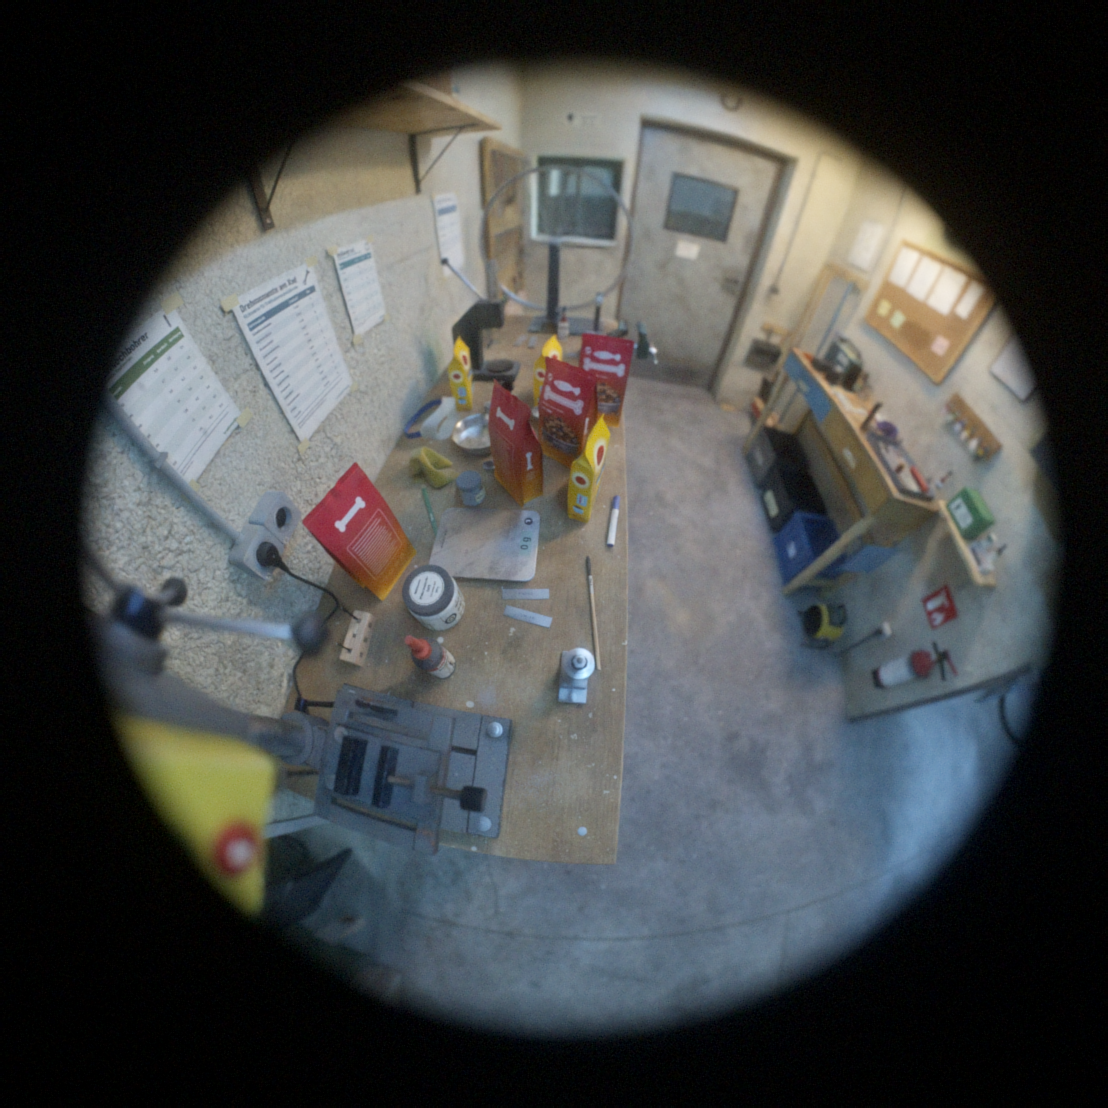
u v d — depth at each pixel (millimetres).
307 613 142
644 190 1425
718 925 790
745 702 1354
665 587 1664
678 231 1635
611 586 657
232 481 356
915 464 992
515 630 598
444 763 314
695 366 2565
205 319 232
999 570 617
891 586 1178
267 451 421
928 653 855
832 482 1678
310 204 307
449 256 878
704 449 2270
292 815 428
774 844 980
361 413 681
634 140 1060
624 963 713
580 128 1022
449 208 756
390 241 570
